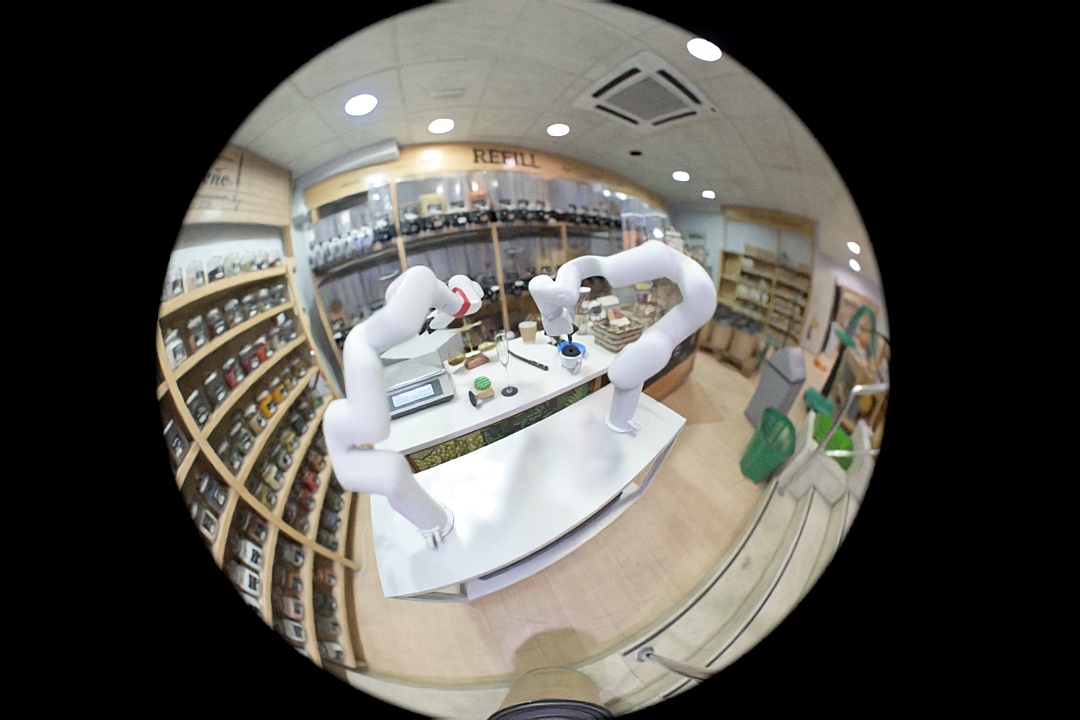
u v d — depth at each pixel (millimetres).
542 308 638
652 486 1083
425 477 588
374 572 625
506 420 851
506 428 870
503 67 419
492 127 1228
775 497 465
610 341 1019
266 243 606
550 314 653
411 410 761
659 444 598
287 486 477
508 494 533
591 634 368
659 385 1555
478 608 552
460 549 383
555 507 483
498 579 637
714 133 595
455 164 1516
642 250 390
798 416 920
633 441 636
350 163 912
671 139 1048
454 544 395
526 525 444
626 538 830
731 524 611
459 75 438
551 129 1317
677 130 843
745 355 1791
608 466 572
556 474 578
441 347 1326
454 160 1487
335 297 1566
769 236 1727
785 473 492
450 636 370
